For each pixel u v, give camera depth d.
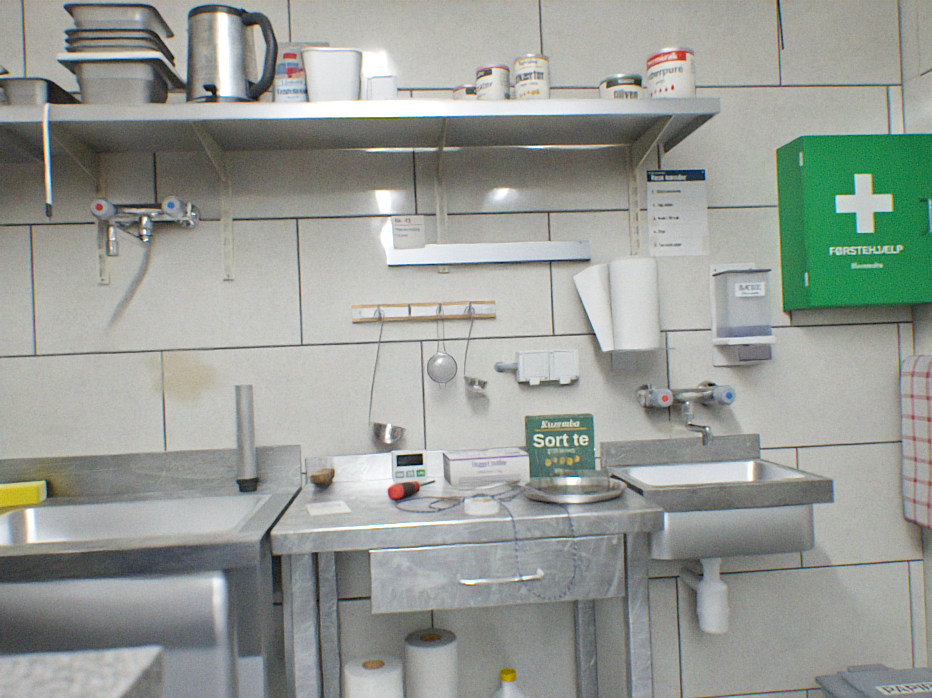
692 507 1.499
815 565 1.854
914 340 1.885
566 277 1.808
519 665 1.788
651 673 1.330
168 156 1.732
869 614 1.864
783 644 1.844
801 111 1.864
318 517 1.351
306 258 1.757
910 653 1.872
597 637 1.805
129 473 1.693
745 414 1.843
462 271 1.787
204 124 1.531
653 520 1.308
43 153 1.661
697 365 1.834
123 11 1.464
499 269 1.795
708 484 1.517
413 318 1.762
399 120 1.556
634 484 1.550
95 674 0.574
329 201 1.762
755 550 1.528
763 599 1.841
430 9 1.788
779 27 1.863
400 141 1.708
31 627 1.232
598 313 1.685
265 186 1.750
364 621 1.758
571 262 1.810
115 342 1.718
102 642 1.241
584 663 1.725
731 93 1.849
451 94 1.790
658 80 1.555
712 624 1.636
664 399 1.698
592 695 1.726
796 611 1.848
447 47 1.790
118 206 1.646
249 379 1.742
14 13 1.707
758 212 1.851
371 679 1.411
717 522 1.522
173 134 1.589
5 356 1.700
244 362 1.742
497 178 1.797
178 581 1.252
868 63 1.880
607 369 1.814
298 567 1.280
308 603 1.281
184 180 1.735
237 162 1.745
